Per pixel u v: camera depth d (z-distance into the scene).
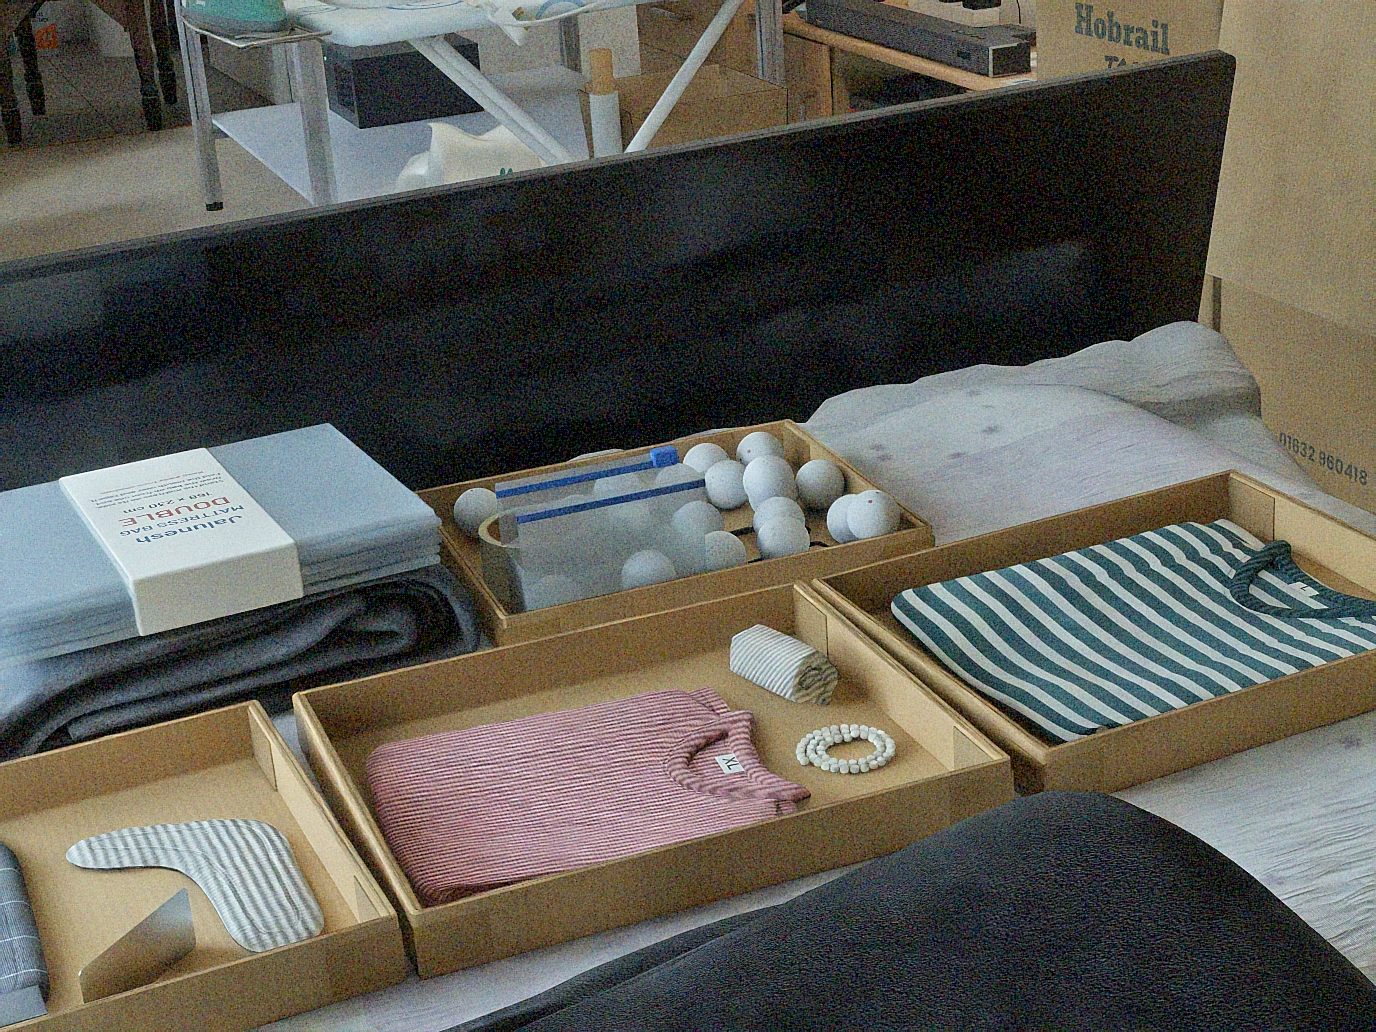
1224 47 3.141
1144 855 1.116
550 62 6.681
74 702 1.543
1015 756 1.420
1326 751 1.452
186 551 1.569
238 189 5.738
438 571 1.632
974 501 1.896
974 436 2.017
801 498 1.883
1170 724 1.422
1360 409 3.045
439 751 1.493
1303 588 1.650
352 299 1.993
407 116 5.234
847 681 1.586
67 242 5.326
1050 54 3.603
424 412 2.086
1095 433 1.978
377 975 1.261
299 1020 1.244
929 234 2.268
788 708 1.553
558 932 1.295
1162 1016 1.024
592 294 2.111
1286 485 1.870
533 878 1.339
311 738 1.487
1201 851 1.125
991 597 1.644
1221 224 3.176
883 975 1.069
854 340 2.289
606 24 6.718
